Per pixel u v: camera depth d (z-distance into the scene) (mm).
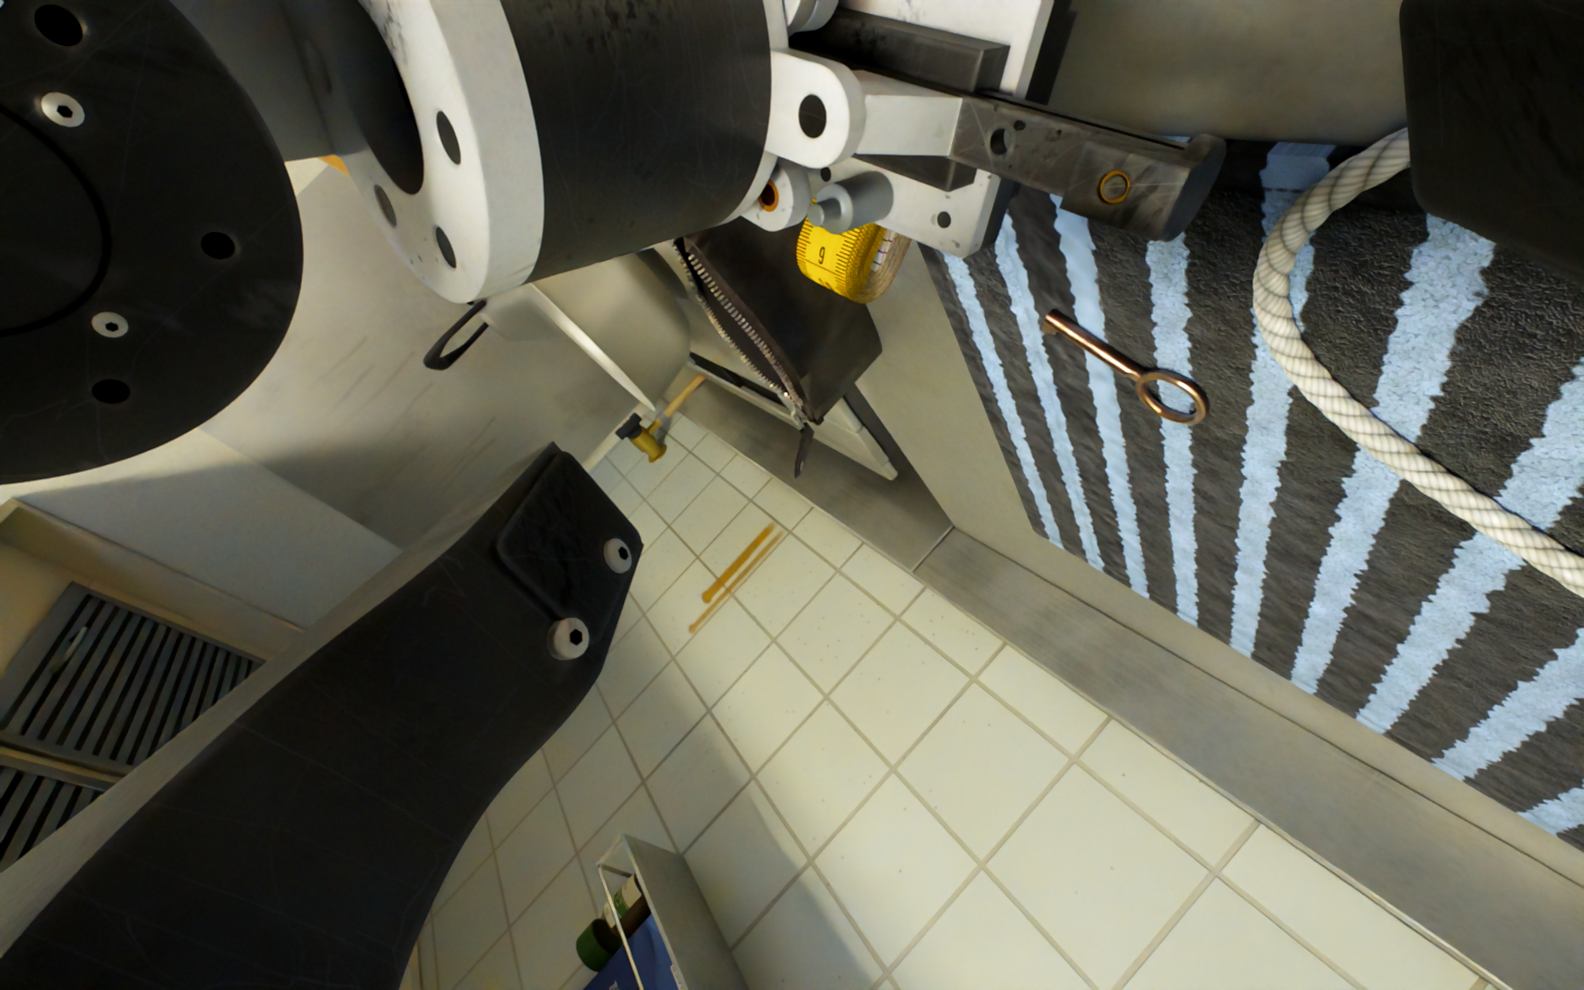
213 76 67
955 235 123
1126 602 457
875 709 595
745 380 857
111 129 64
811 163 106
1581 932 307
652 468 1068
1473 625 223
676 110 95
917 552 649
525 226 90
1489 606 211
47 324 68
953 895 474
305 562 1026
